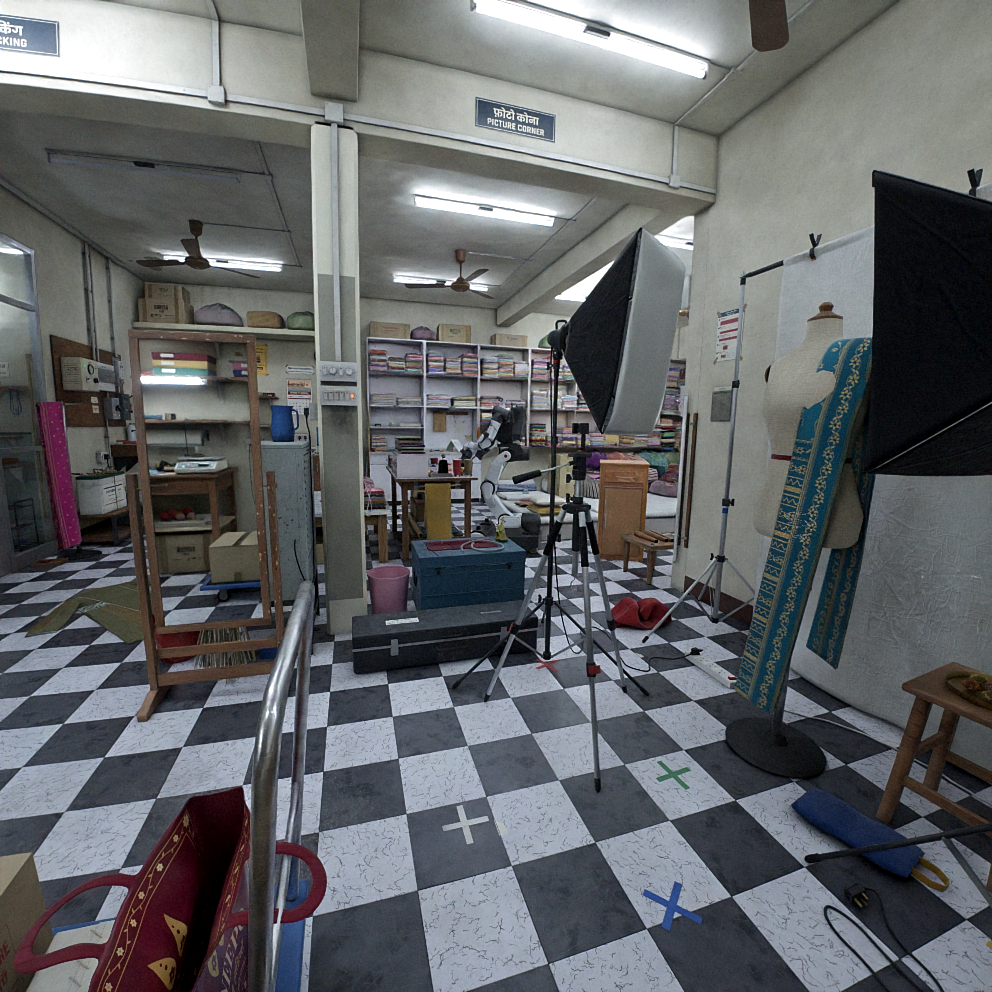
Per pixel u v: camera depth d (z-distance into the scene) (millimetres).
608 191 2768
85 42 1842
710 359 2969
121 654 2247
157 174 3272
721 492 2918
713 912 1068
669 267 1705
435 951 982
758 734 1686
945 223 923
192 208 3828
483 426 7423
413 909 1074
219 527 1852
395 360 6542
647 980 926
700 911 1071
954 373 937
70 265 4213
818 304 1969
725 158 2760
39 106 1940
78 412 4318
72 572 3462
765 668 1527
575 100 2505
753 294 2620
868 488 1387
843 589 1518
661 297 1702
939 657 1578
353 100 2179
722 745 1675
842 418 1297
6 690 1890
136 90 1926
